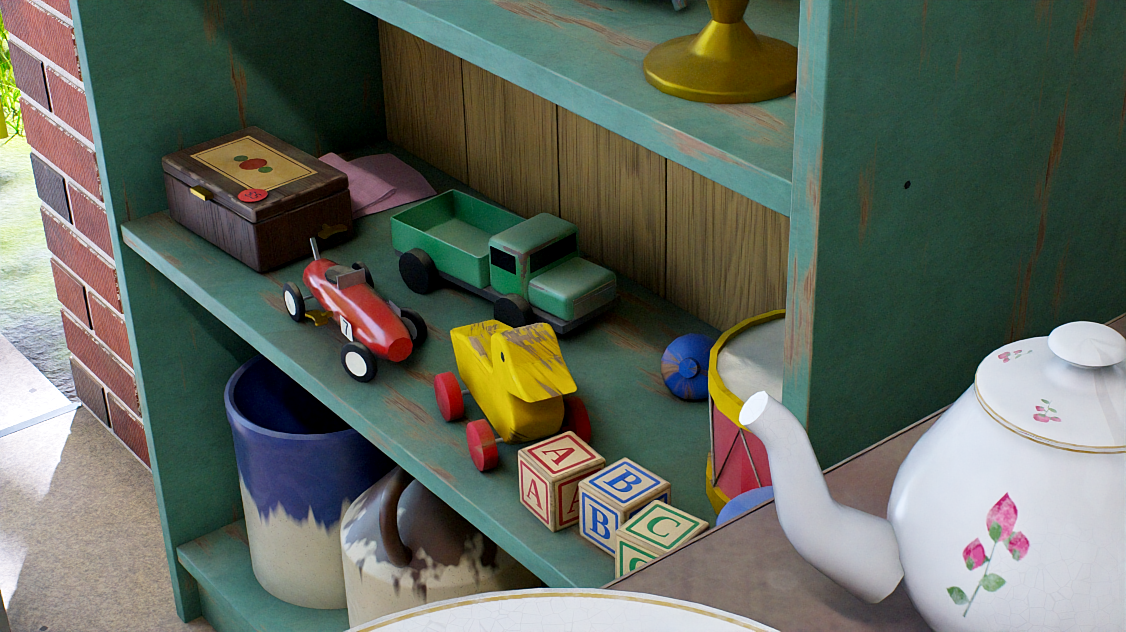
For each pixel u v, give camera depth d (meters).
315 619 1.646
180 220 1.543
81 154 1.854
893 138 0.802
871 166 0.800
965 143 0.839
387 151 1.687
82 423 2.134
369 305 1.335
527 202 1.544
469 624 0.574
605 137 1.414
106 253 1.896
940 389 0.911
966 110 0.829
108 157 1.531
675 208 1.370
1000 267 0.902
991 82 0.833
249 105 1.601
